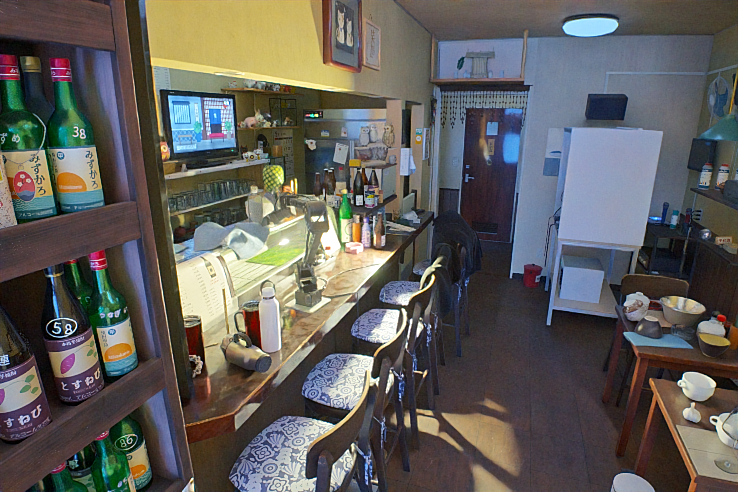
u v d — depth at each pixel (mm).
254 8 1499
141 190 827
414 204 4450
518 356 3304
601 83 4118
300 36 1824
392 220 3692
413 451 2340
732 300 3012
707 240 3147
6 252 603
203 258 1793
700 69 3802
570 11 3176
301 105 5129
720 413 1596
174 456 1016
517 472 2190
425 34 3957
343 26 2163
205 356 1552
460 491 2076
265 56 1597
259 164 3989
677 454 2281
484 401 2768
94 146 756
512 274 4945
